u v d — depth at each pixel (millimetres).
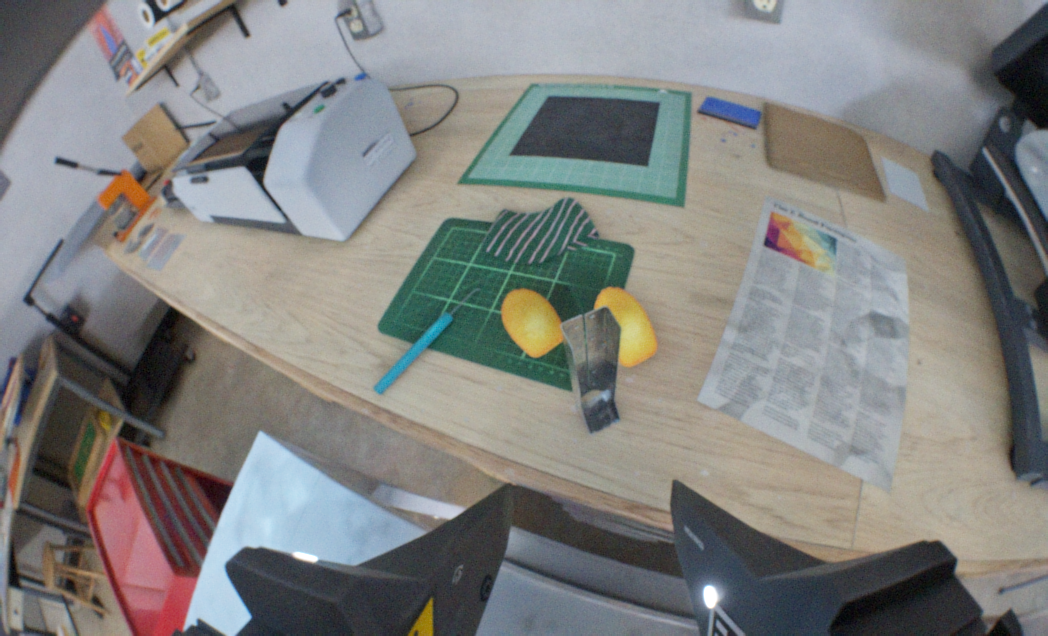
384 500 511
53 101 699
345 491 279
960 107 274
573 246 402
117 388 1562
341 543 257
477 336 370
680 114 512
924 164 378
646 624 193
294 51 770
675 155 459
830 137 424
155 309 1779
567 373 332
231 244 592
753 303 329
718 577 67
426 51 703
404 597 57
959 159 345
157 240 759
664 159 458
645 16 494
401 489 556
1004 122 178
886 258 316
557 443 304
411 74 772
